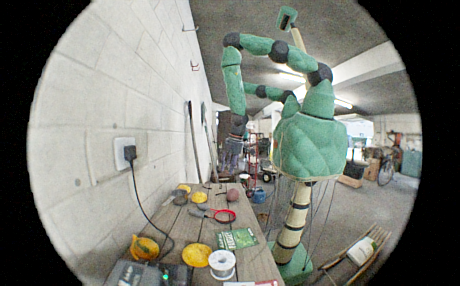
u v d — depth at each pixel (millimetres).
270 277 152
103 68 147
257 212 1576
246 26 844
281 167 516
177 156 738
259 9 585
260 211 1593
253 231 324
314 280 380
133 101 297
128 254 171
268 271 170
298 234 528
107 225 159
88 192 132
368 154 1800
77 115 110
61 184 68
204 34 975
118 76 207
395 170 1327
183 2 415
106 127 199
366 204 980
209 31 930
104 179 187
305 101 392
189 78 948
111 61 164
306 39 836
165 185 539
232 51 380
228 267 159
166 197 534
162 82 477
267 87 720
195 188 668
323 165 378
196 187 682
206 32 943
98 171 171
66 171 85
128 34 176
